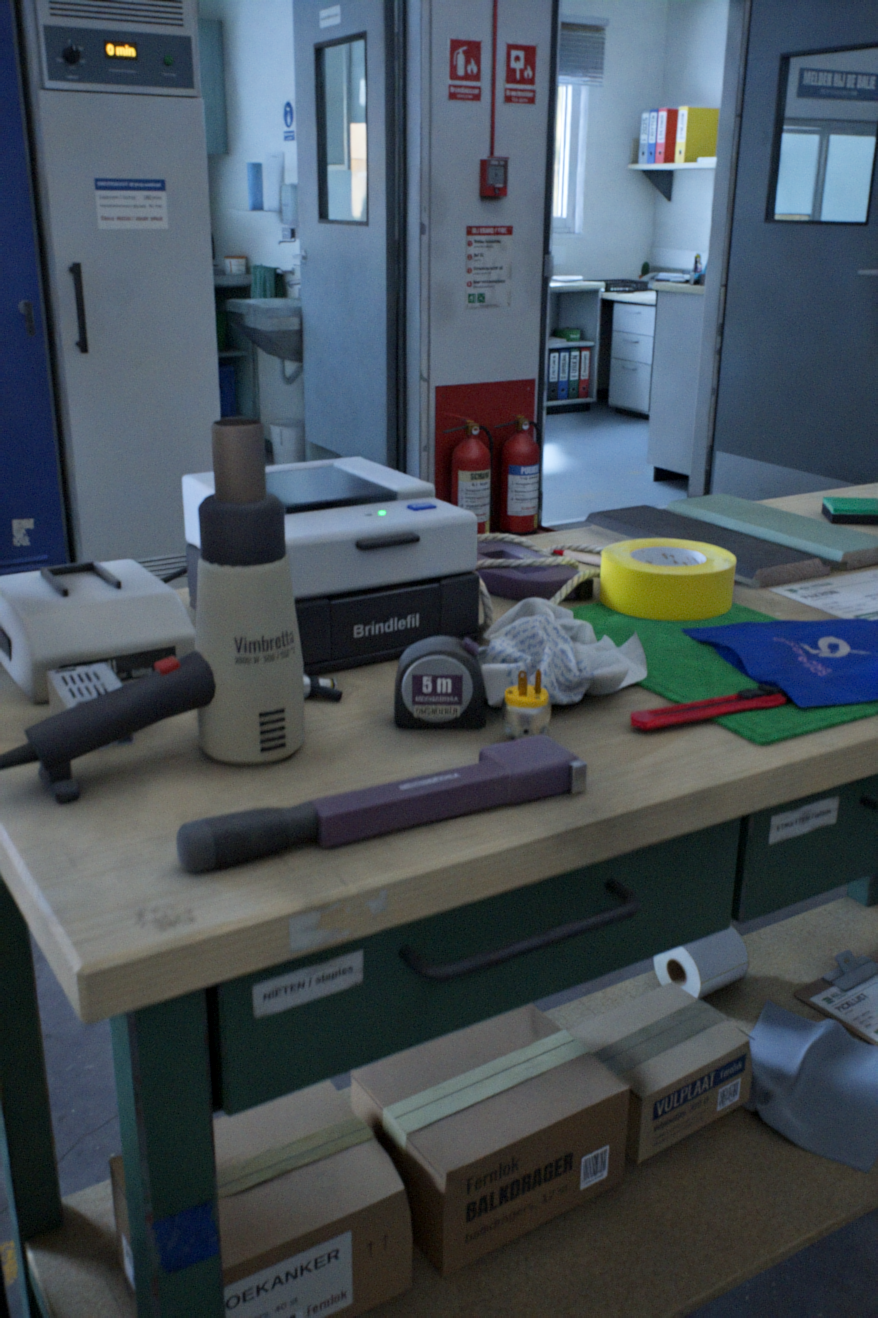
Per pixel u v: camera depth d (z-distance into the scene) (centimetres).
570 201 800.5
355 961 84.0
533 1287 134.7
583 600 132.3
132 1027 75.9
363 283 491.8
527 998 94.0
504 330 486.8
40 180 338.4
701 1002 165.9
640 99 804.4
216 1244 84.4
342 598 110.3
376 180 467.8
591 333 794.2
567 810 86.9
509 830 84.0
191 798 88.0
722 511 160.8
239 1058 81.4
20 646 105.1
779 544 149.8
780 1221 143.8
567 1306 132.5
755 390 529.5
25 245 340.4
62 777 87.7
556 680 103.8
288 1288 124.4
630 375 776.7
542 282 488.4
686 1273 136.7
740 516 158.3
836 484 500.8
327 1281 127.0
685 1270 137.1
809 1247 165.5
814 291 493.7
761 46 495.5
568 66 760.8
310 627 108.5
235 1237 122.9
